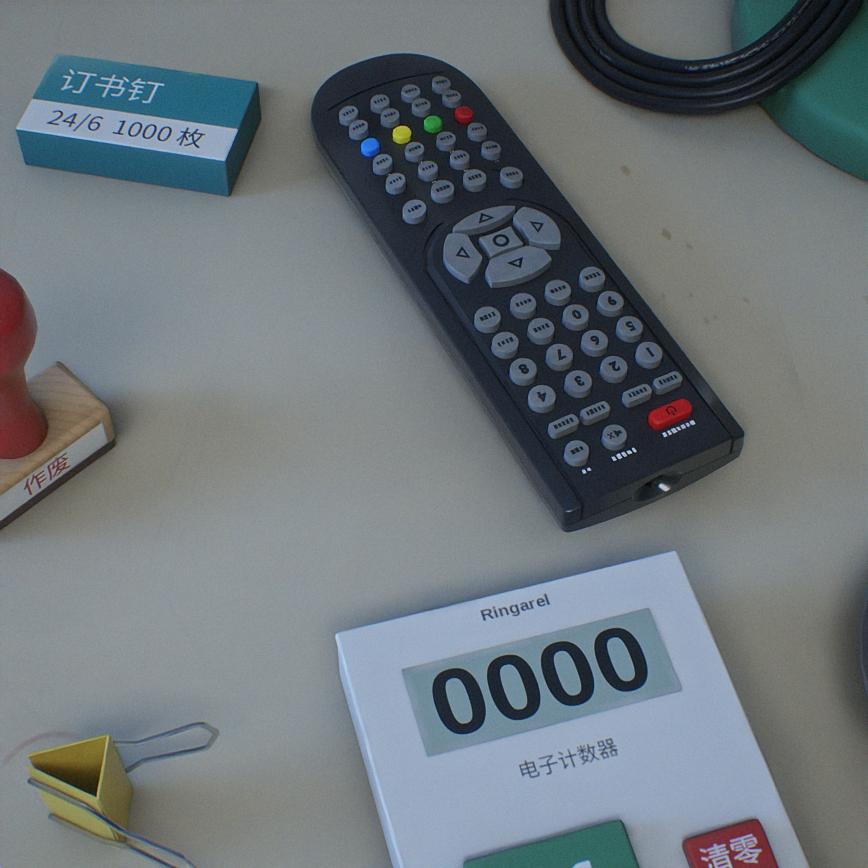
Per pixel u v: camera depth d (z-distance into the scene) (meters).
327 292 0.431
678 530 0.386
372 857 0.333
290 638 0.366
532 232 0.418
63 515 0.385
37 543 0.380
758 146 0.470
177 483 0.392
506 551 0.381
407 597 0.373
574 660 0.337
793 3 0.476
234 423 0.403
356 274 0.435
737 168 0.464
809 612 0.372
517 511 0.389
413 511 0.388
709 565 0.380
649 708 0.330
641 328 0.398
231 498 0.389
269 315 0.426
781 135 0.473
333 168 0.442
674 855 0.310
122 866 0.331
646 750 0.324
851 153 0.455
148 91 0.457
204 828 0.337
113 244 0.441
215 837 0.335
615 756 0.323
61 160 0.454
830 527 0.387
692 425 0.382
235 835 0.336
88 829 0.330
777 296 0.433
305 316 0.426
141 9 0.505
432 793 0.318
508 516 0.388
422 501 0.390
